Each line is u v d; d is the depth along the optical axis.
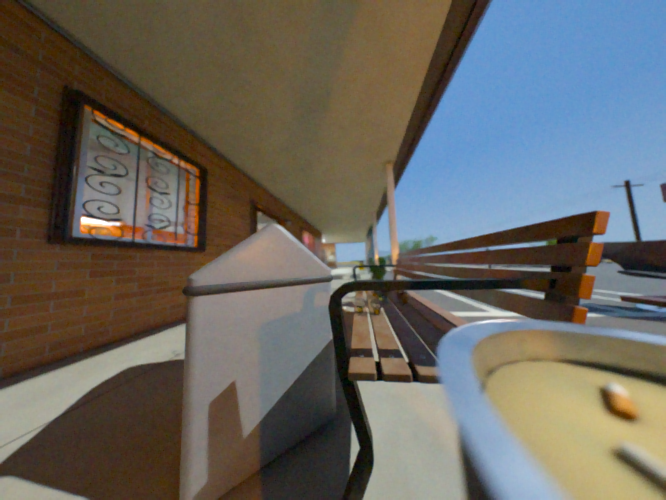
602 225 0.248
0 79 0.743
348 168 2.316
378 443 0.425
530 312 0.298
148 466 0.389
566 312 0.250
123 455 0.413
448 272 0.600
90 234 0.942
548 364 0.139
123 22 0.882
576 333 0.143
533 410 0.097
